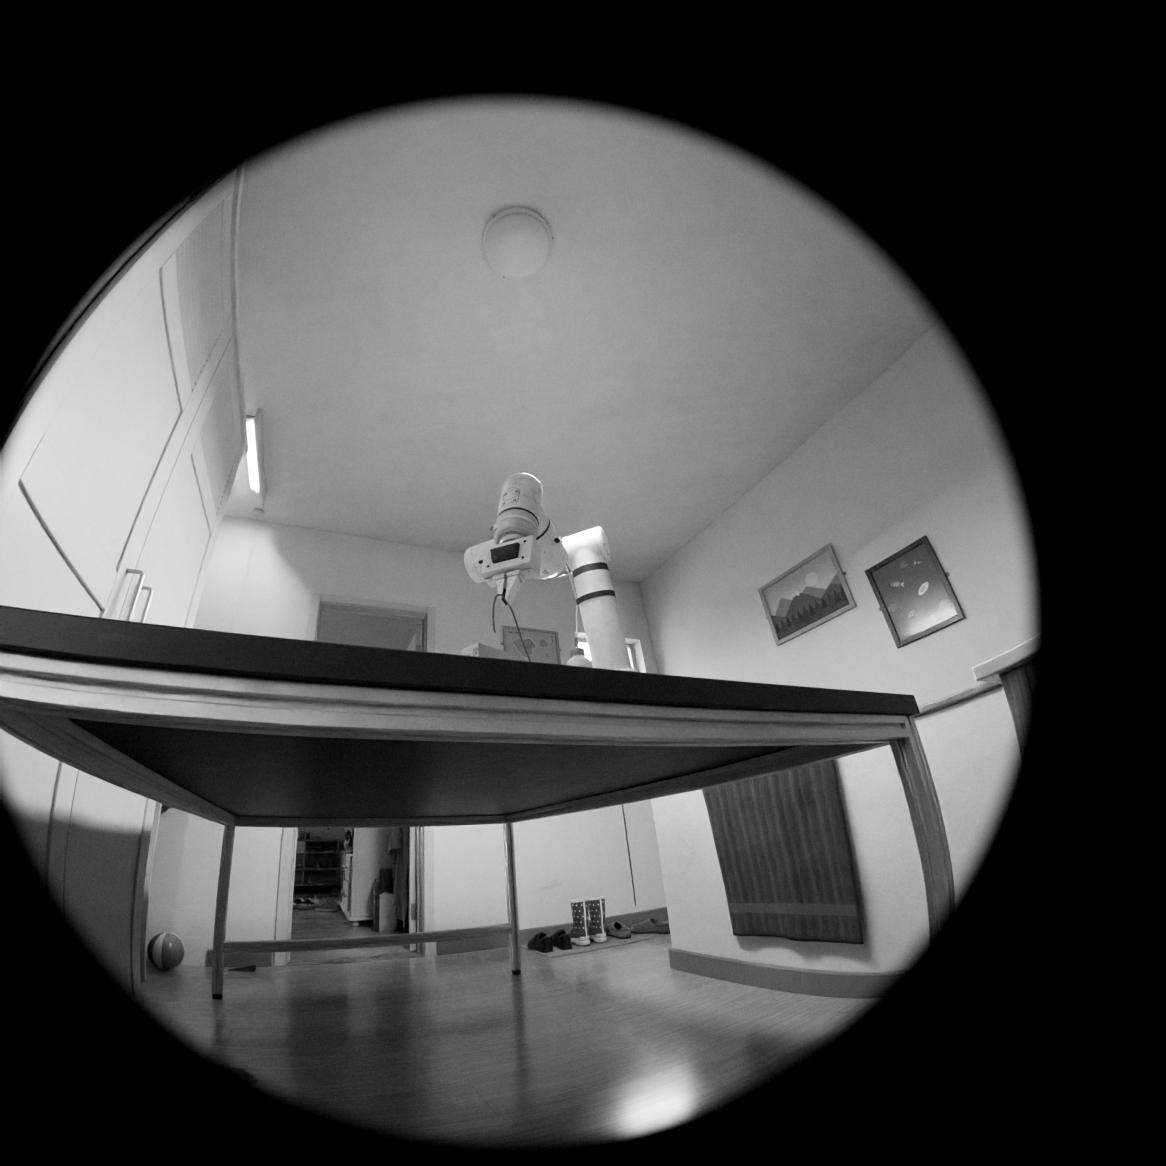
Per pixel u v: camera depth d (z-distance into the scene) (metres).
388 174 1.437
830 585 2.491
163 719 0.345
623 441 2.697
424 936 1.873
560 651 3.562
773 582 2.853
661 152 1.384
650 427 2.608
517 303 1.935
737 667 3.074
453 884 2.578
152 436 0.981
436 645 3.203
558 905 2.727
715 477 3.004
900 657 2.090
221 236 1.061
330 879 6.735
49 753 0.474
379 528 3.301
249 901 2.181
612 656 1.546
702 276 1.831
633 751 0.801
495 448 2.698
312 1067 1.005
